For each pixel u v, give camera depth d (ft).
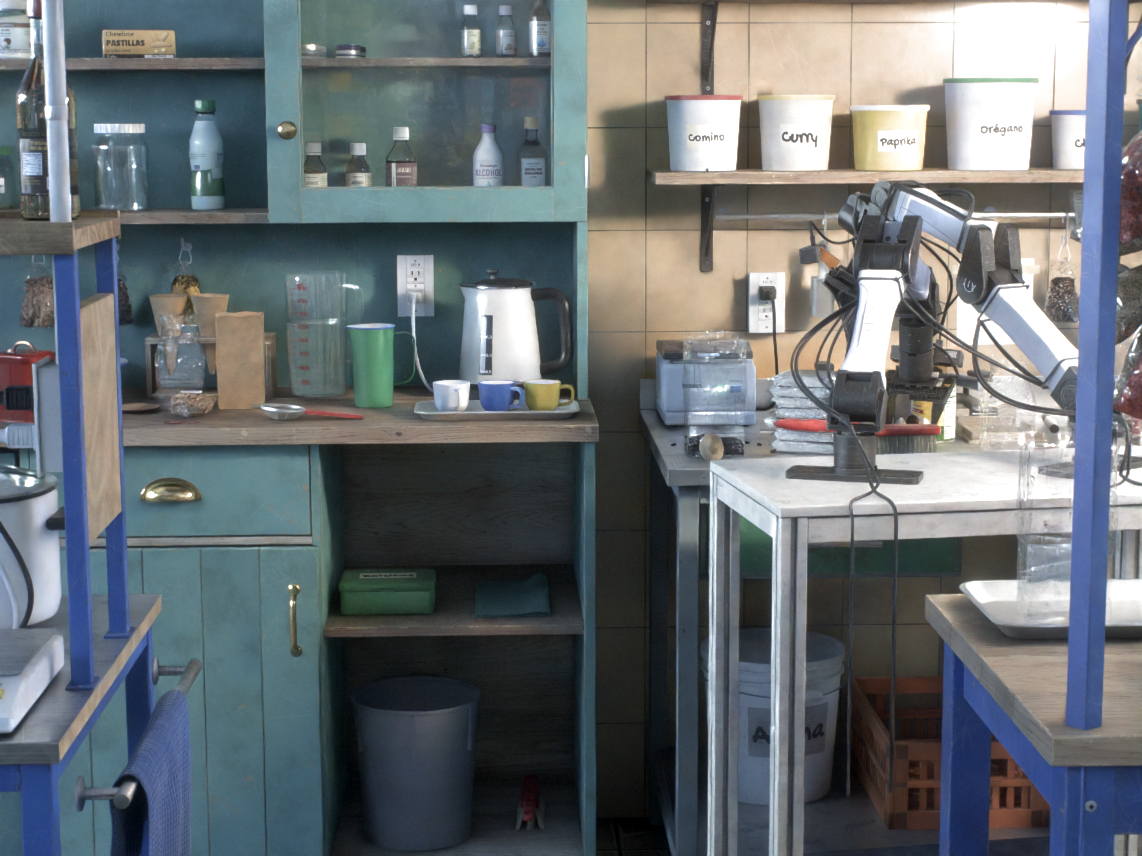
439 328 13.502
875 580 13.962
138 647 7.986
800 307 13.668
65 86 7.029
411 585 12.333
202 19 13.157
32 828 6.428
